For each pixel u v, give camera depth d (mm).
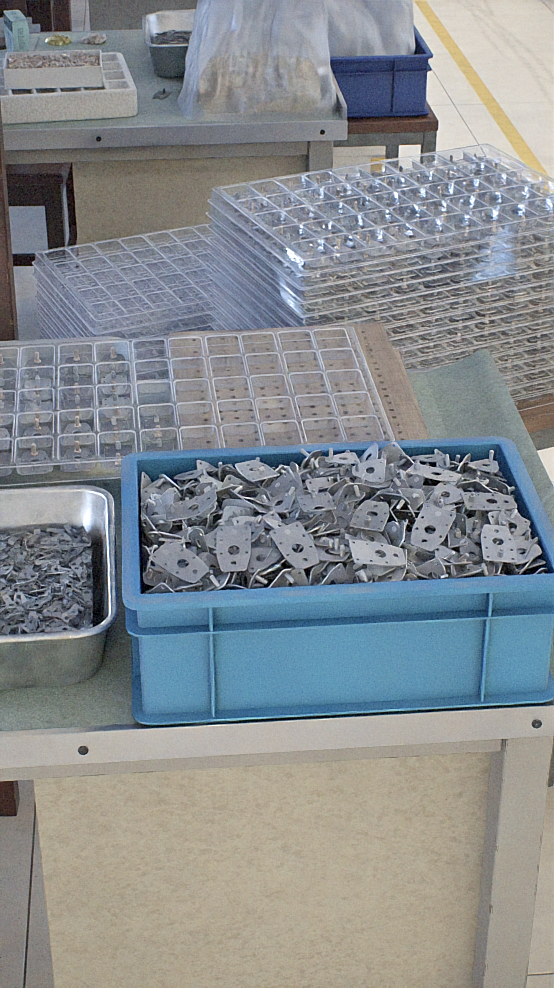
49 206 3257
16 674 1243
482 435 1604
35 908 2081
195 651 1190
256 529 1224
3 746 1213
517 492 1301
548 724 1250
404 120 3181
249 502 1260
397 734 1241
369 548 1195
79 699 1250
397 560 1192
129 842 1349
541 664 1225
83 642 1229
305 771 1326
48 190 3240
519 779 1296
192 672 1200
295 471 1315
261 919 1407
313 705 1225
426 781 1343
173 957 1421
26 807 2250
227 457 1344
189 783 1322
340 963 1444
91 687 1263
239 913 1401
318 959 1439
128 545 1221
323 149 2559
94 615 1344
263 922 1409
